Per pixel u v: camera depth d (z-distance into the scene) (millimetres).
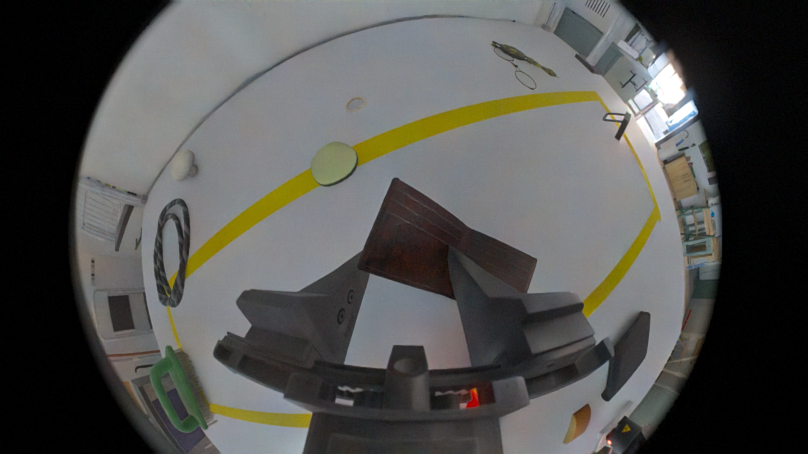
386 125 158
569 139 143
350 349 133
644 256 112
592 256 125
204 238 160
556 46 175
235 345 56
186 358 134
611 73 290
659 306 91
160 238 164
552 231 133
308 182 155
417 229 111
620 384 73
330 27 179
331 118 164
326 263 144
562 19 273
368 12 169
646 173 124
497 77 161
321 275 143
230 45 123
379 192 148
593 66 150
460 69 165
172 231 171
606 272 120
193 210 169
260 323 56
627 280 113
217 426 119
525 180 141
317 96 172
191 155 154
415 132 154
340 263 143
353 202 149
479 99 156
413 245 111
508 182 142
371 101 164
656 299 96
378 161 153
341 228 147
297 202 153
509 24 189
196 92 147
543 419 101
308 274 144
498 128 150
